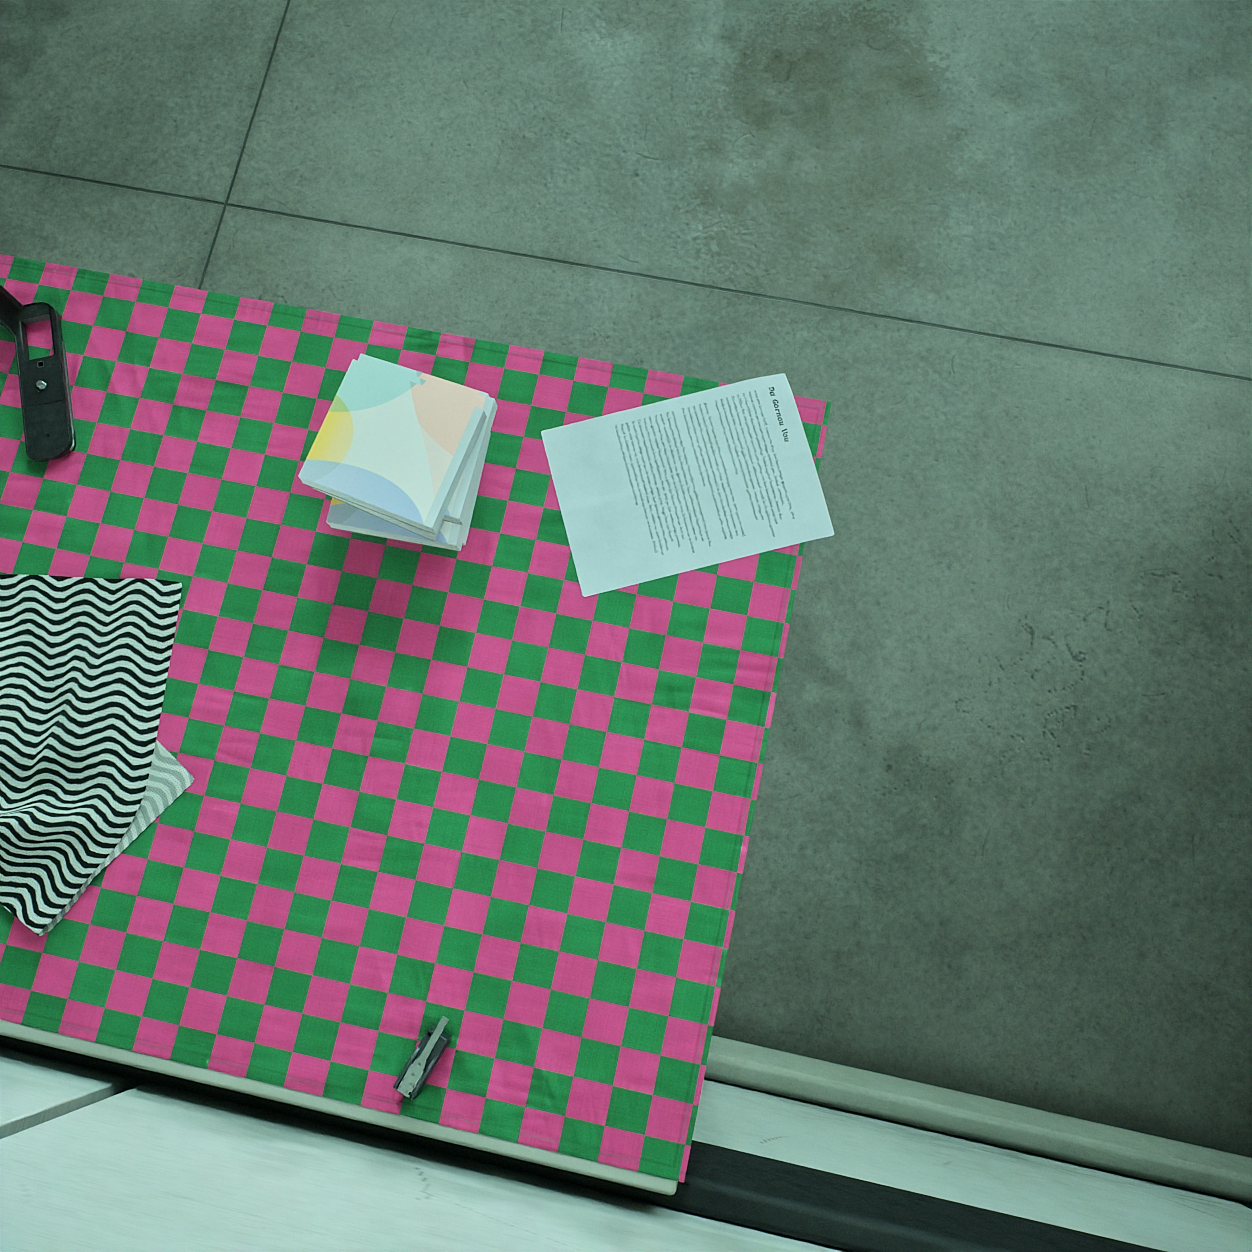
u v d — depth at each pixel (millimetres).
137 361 968
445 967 855
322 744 894
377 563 922
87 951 869
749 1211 849
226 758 895
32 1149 689
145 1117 803
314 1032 850
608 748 883
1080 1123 1586
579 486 927
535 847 870
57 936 872
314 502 935
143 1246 582
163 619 916
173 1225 619
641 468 928
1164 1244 1108
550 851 869
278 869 875
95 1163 688
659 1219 826
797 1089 1486
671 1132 824
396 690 900
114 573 930
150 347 970
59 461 953
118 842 882
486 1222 736
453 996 850
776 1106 1415
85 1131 744
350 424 838
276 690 904
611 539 917
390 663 905
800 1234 845
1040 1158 1455
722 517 917
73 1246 564
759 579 905
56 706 903
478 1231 716
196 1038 852
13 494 948
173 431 954
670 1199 853
